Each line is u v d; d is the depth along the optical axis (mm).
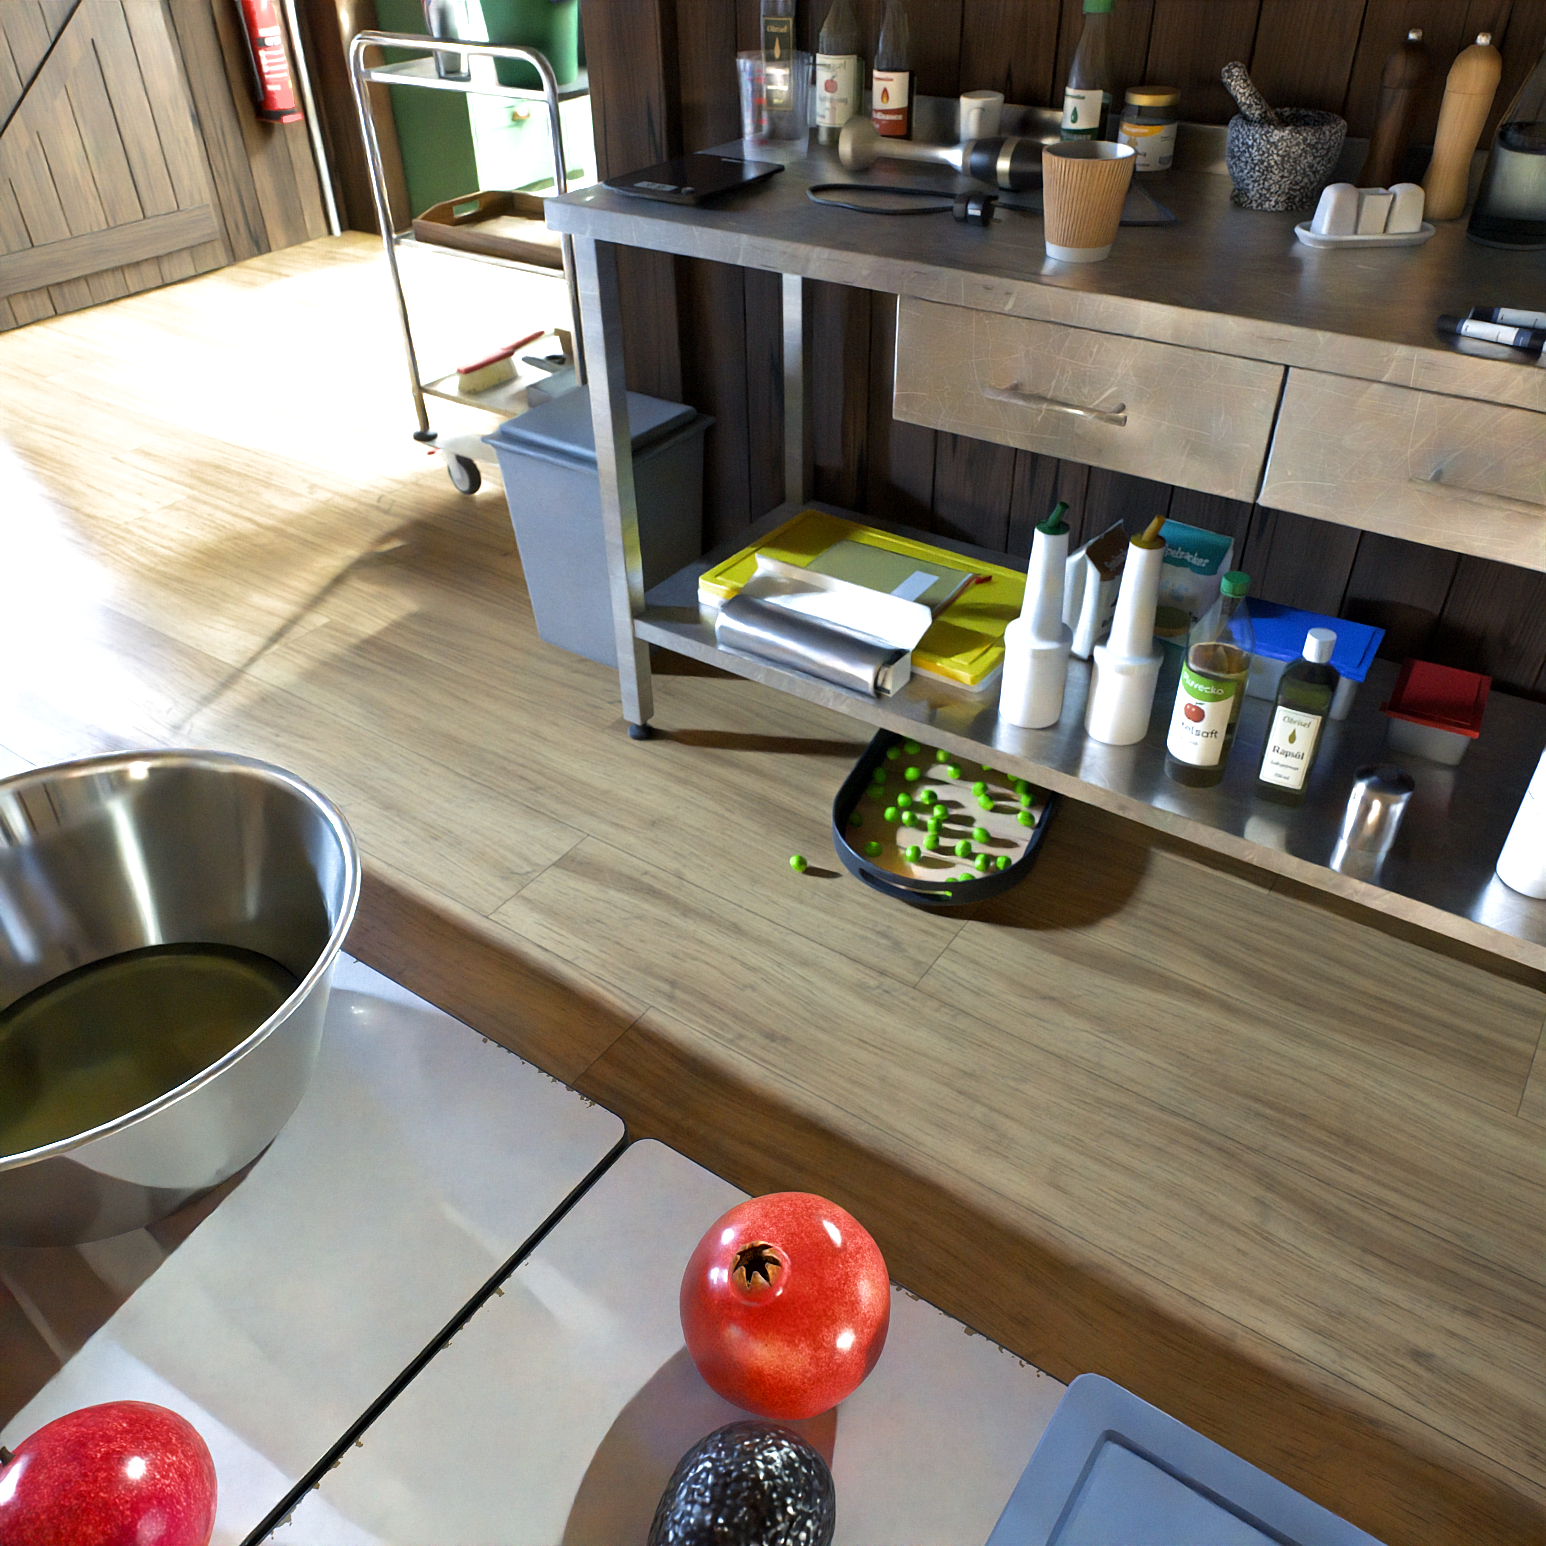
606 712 2347
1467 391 1211
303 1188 680
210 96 4491
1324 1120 1595
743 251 1600
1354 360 1255
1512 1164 1538
